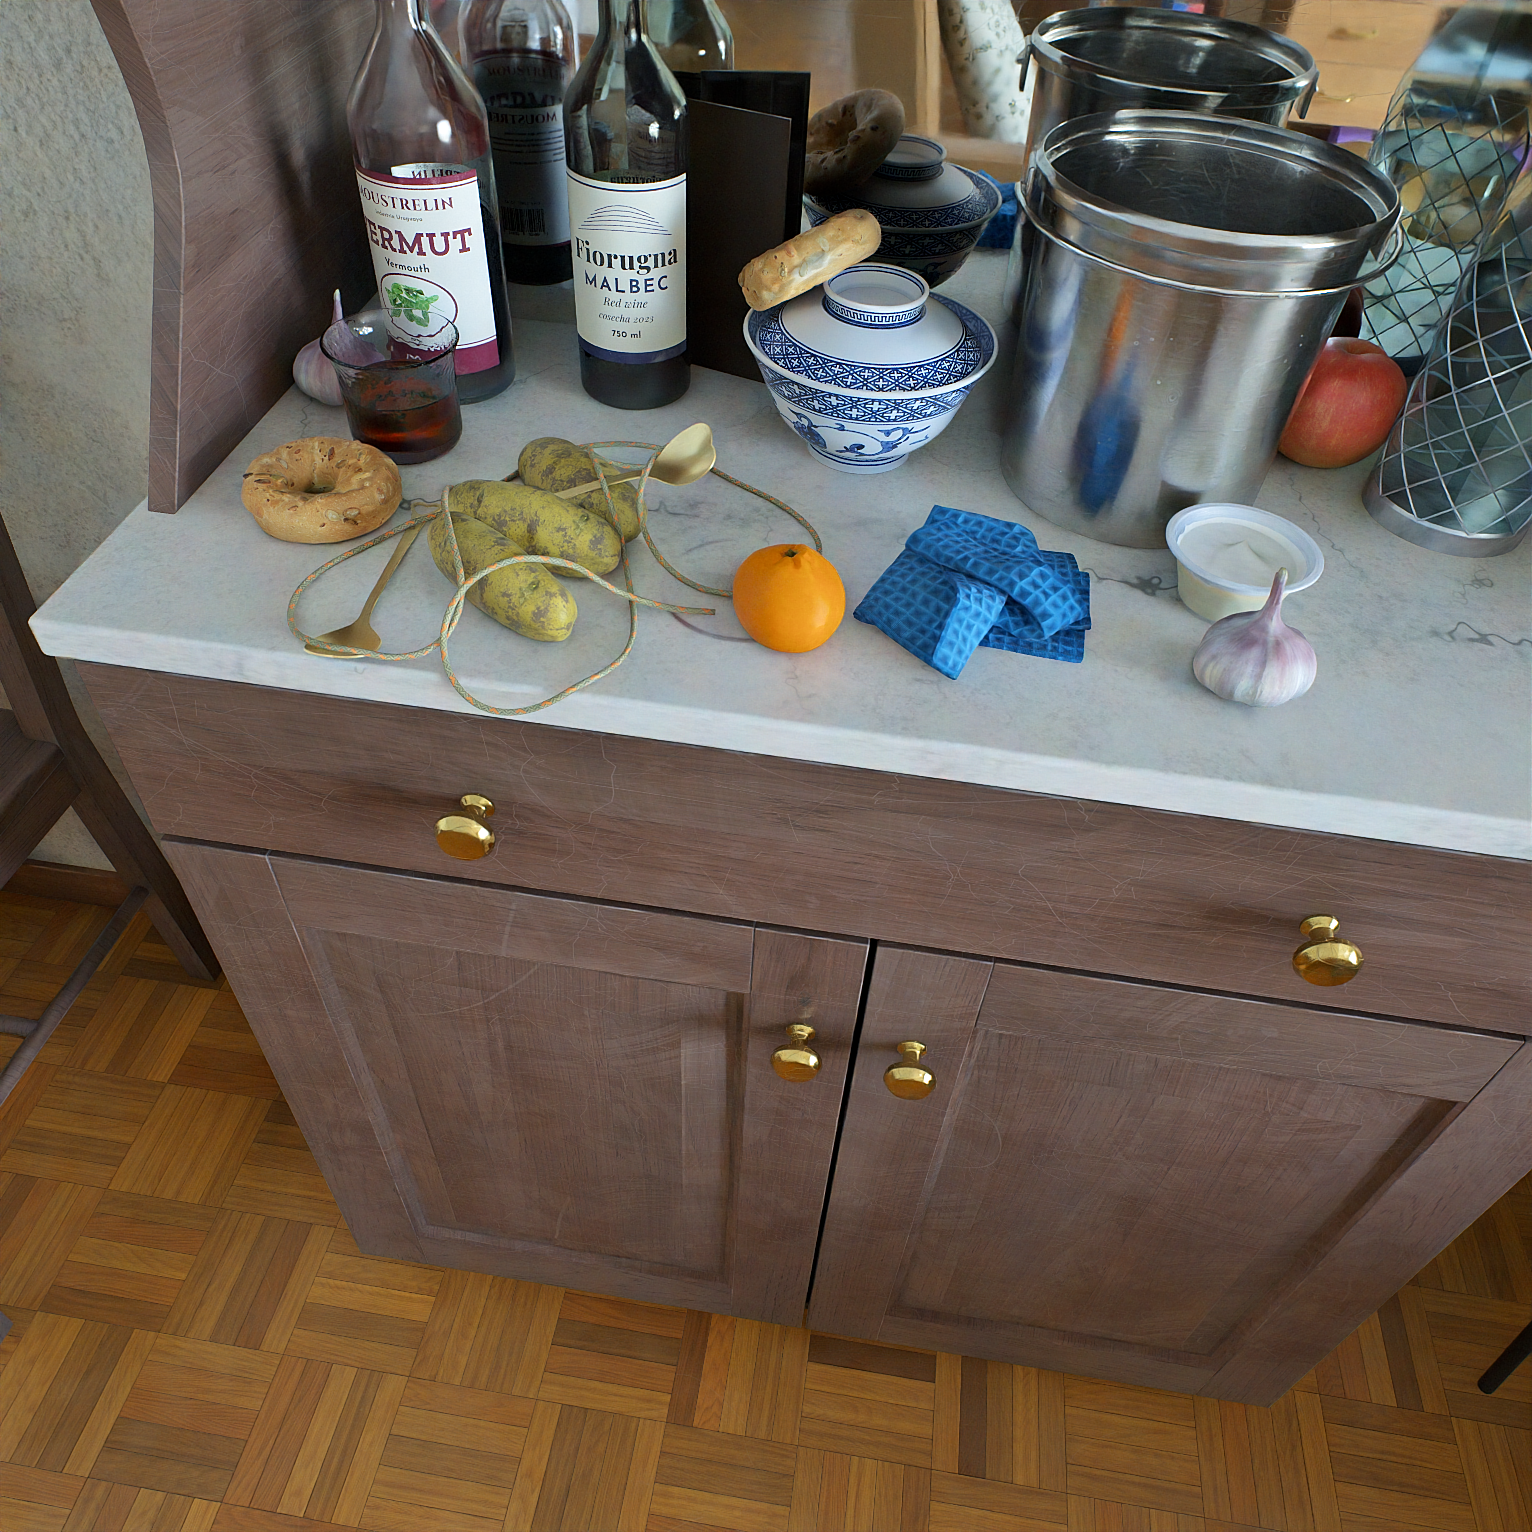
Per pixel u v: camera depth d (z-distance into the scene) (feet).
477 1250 3.714
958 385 2.209
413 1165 3.393
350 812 2.256
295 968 2.684
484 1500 3.609
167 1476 3.612
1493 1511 3.723
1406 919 2.040
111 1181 4.247
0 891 5.120
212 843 2.414
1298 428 2.451
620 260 2.342
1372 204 2.078
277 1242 4.124
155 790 2.296
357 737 2.103
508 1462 3.684
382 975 2.659
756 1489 3.665
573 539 2.069
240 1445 3.680
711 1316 4.023
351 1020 2.866
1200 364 2.012
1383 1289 3.013
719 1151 3.061
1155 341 2.004
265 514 2.141
